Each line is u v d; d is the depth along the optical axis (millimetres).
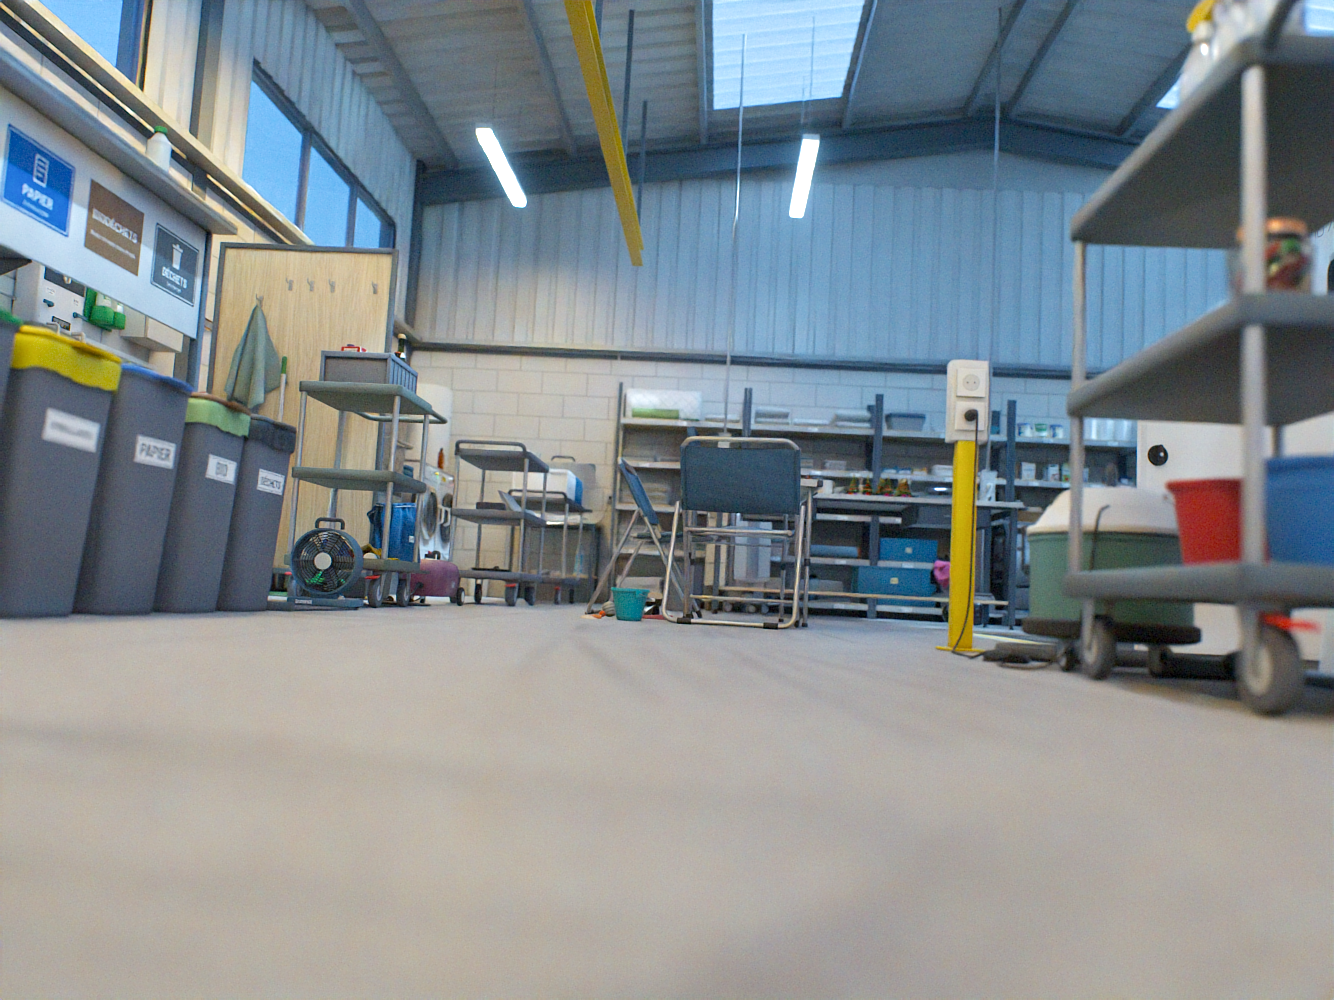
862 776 739
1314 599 1389
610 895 416
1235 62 1486
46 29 4795
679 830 538
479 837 500
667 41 9020
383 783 620
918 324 10627
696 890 430
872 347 10645
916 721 1118
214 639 1832
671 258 10809
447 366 10721
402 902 393
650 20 8611
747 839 526
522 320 10787
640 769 718
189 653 1498
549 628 3171
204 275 3519
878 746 902
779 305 10700
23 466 2137
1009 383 10487
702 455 4665
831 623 6445
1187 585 1555
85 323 5305
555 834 514
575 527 10455
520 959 339
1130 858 530
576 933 368
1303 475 1525
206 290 3533
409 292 10623
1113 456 10379
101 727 775
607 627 3538
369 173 9464
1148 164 1801
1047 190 10716
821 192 10794
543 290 10808
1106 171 10712
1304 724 1329
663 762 753
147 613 2638
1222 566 1449
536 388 10665
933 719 1147
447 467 10379
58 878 399
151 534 2618
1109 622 2028
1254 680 1423
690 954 353
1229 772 859
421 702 1046
